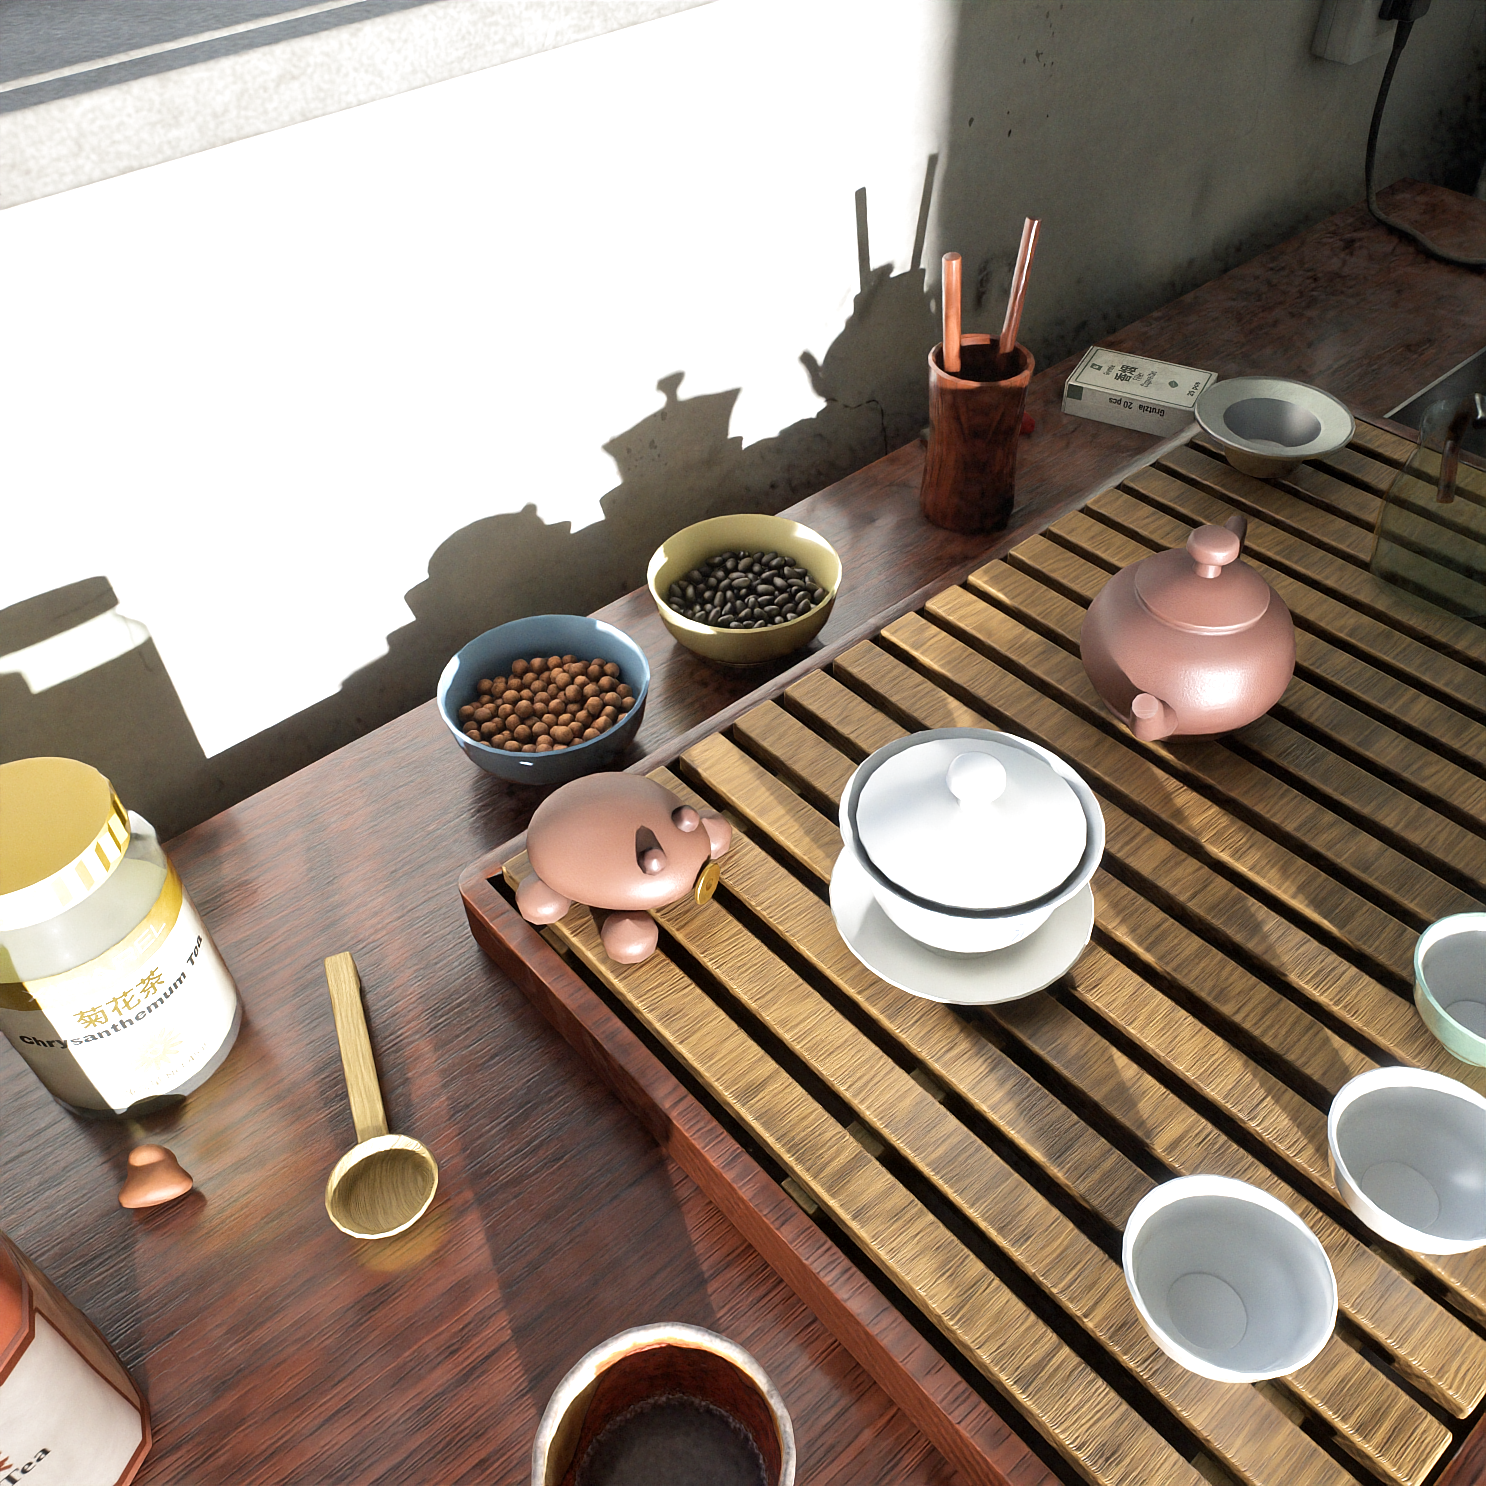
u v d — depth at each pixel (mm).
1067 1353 410
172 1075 522
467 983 572
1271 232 1140
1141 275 1038
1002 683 630
